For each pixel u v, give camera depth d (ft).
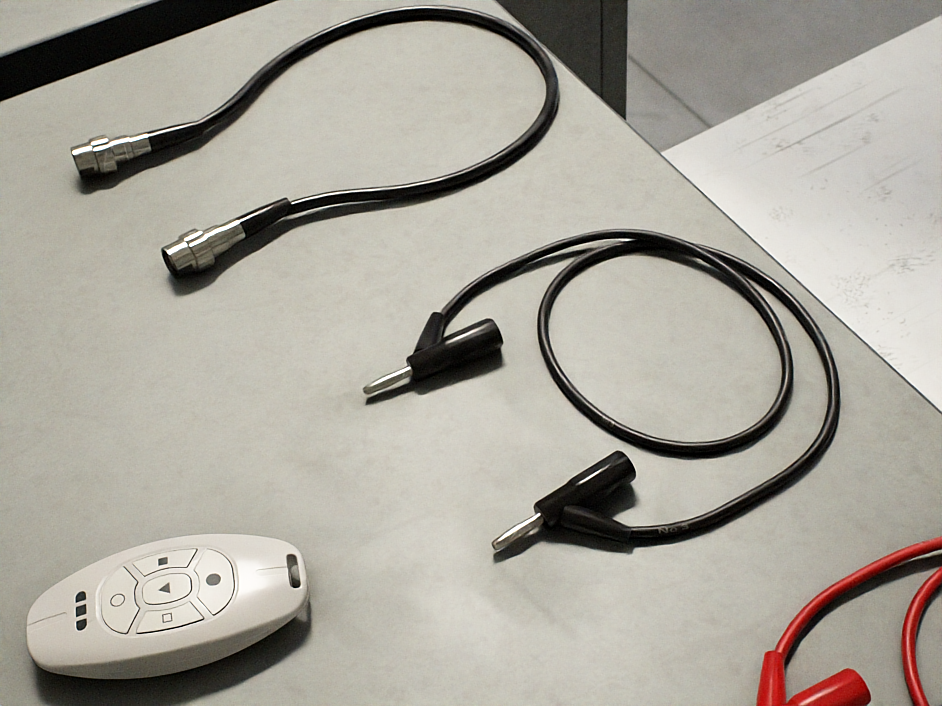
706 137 2.471
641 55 6.768
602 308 1.569
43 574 1.385
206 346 1.577
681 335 1.533
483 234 1.665
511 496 1.405
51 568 1.389
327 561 1.369
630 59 6.753
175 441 1.487
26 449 1.495
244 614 1.283
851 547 1.335
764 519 1.363
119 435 1.498
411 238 1.670
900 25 6.765
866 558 1.325
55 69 2.045
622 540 1.346
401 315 1.586
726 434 1.437
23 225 1.739
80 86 1.924
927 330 2.130
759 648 1.270
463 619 1.314
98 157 1.759
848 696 1.194
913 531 1.341
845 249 2.259
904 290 2.189
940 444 1.408
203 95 1.890
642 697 1.247
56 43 2.020
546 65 1.851
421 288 1.612
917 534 1.339
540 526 1.378
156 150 1.796
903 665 1.241
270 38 1.967
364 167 1.764
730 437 1.419
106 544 1.404
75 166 1.809
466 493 1.412
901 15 6.818
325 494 1.424
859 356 1.493
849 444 1.416
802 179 2.378
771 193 2.361
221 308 1.615
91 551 1.400
